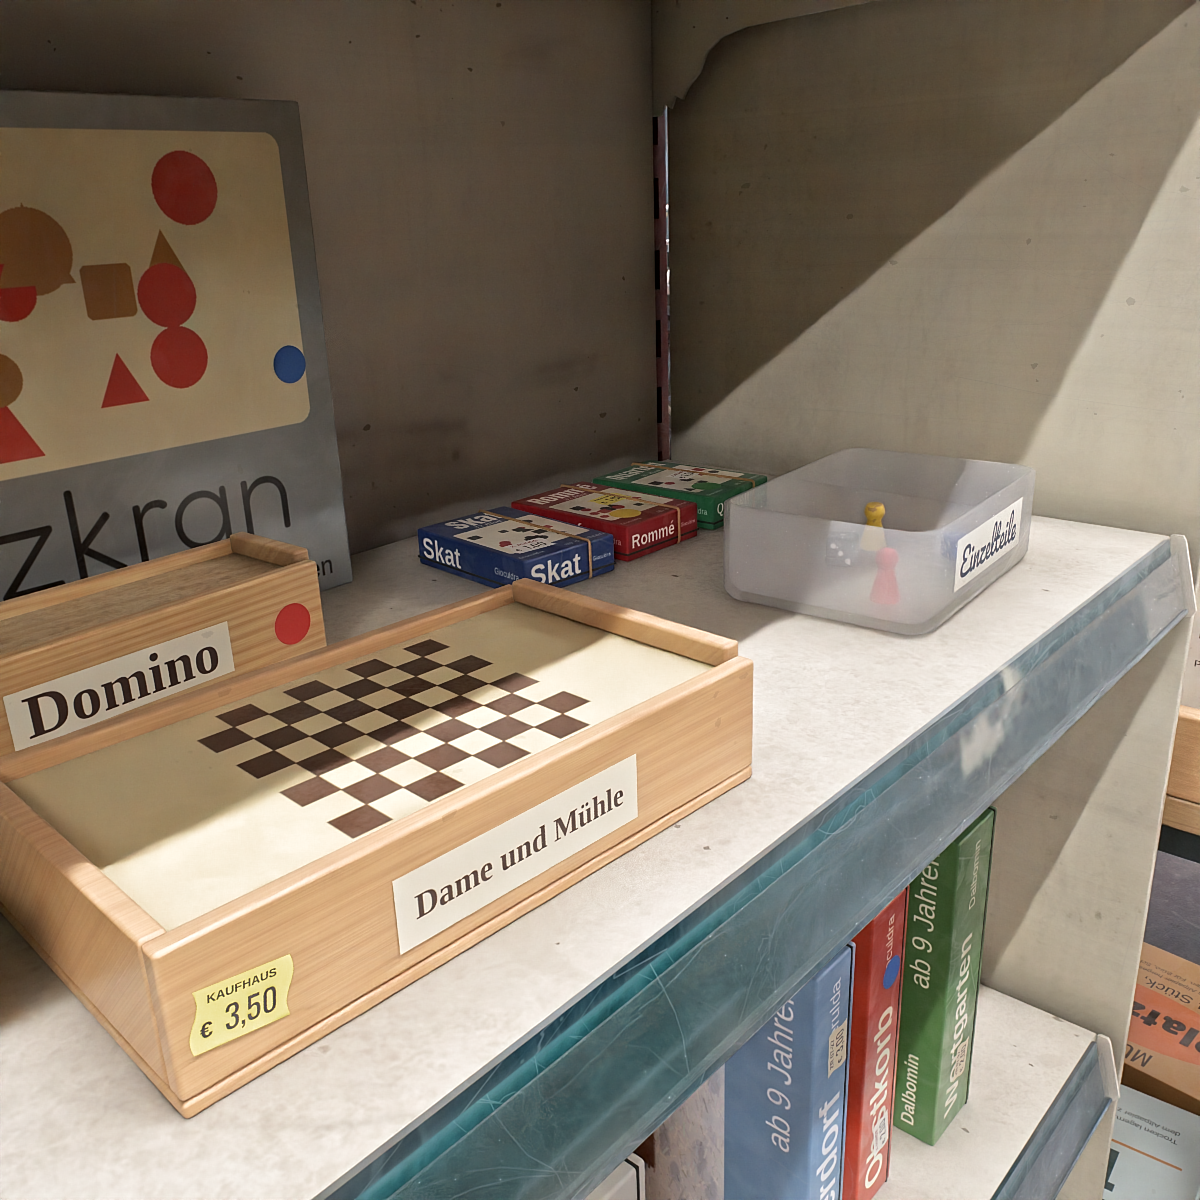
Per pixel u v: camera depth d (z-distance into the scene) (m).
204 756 0.332
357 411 0.643
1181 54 0.575
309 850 0.281
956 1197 0.636
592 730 0.328
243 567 0.496
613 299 0.787
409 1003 0.286
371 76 0.605
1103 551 0.613
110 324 0.481
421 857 0.285
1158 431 0.632
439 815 0.287
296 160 0.532
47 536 0.479
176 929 0.244
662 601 0.562
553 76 0.703
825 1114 0.520
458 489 0.713
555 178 0.722
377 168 0.620
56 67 0.487
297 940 0.262
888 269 0.712
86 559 0.494
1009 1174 0.649
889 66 0.676
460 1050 0.269
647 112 0.775
